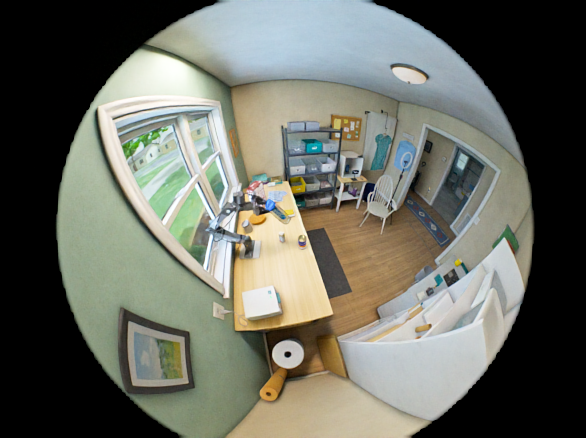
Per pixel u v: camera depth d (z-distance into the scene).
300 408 0.358
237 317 0.798
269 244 1.233
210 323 0.514
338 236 2.380
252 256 1.128
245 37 0.225
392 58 0.299
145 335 0.150
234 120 1.629
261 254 1.163
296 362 0.756
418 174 2.957
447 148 1.800
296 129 1.670
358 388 0.449
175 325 0.296
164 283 0.324
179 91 0.331
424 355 0.151
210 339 0.453
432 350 0.134
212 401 0.190
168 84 0.226
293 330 1.404
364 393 0.361
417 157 1.819
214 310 0.591
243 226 1.251
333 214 2.774
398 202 2.668
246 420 0.204
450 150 1.731
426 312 0.442
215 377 0.321
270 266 1.082
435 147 2.176
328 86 1.469
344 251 2.161
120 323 0.088
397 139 2.137
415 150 1.764
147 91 0.136
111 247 0.138
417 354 0.176
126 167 0.181
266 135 1.969
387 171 2.783
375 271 1.867
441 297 0.474
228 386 0.348
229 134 1.382
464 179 3.105
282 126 1.871
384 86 1.029
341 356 0.796
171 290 0.349
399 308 1.065
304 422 0.209
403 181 2.377
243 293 0.798
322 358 1.113
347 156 2.150
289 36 0.276
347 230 2.464
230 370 0.454
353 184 3.056
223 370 0.404
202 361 0.320
